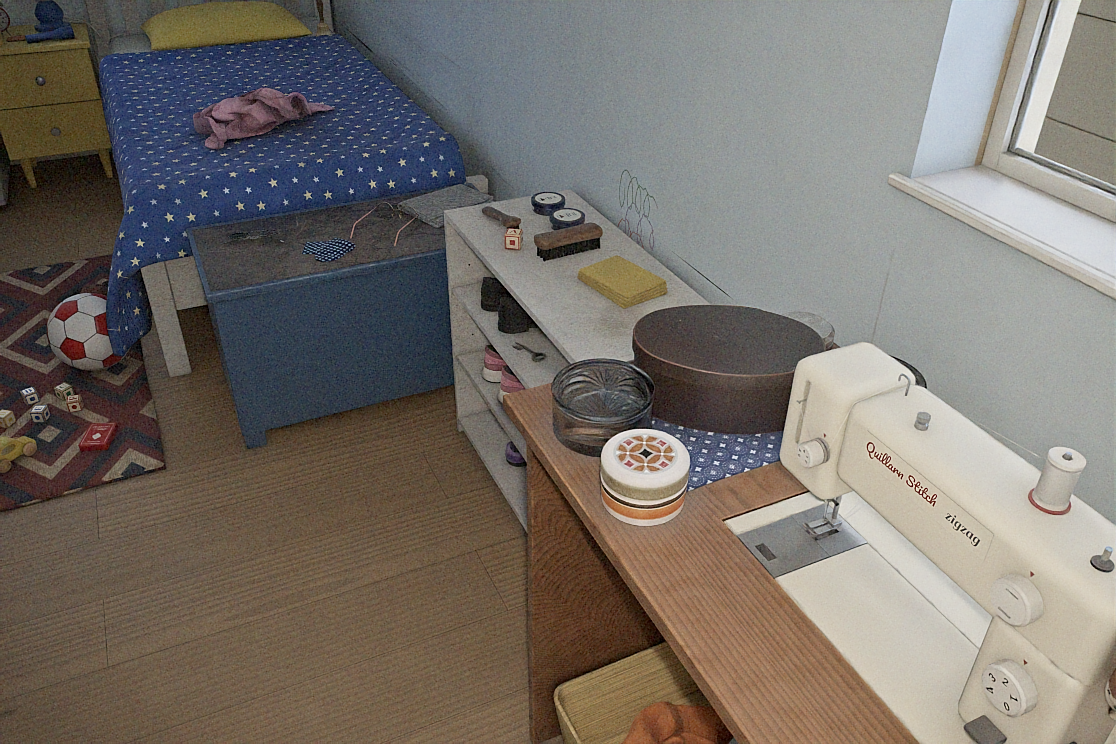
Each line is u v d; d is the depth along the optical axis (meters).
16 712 1.674
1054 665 0.701
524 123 2.394
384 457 2.303
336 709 1.690
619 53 1.857
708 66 1.586
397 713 1.684
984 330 1.168
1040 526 0.715
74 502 2.147
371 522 2.106
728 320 1.203
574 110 2.105
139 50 3.552
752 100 1.495
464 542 2.056
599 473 1.091
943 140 1.213
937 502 0.776
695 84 1.634
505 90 2.462
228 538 2.056
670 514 1.016
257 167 2.458
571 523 1.372
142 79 3.148
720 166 1.621
